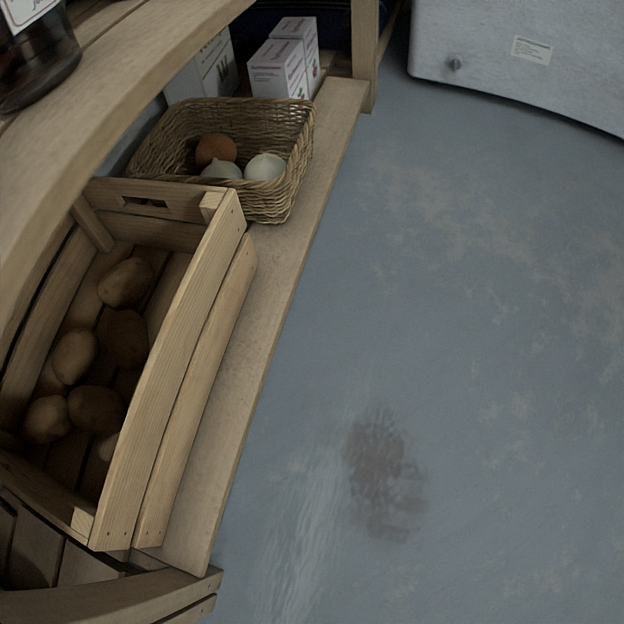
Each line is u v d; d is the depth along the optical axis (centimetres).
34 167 14.4
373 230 73.5
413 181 78.9
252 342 53.6
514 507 50.0
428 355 62.1
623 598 38.7
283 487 53.8
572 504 48.9
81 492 42.8
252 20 83.4
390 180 79.2
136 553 41.9
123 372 50.8
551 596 42.1
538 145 84.5
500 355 61.3
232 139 69.9
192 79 66.5
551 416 55.9
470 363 61.0
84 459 45.3
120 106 16.4
